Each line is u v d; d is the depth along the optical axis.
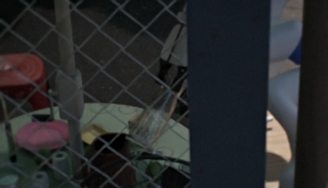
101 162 2.489
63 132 2.867
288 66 4.675
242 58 0.820
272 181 2.742
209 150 0.877
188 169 2.697
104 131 2.855
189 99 0.848
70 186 2.644
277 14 2.808
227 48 0.816
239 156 0.877
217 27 0.806
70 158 2.764
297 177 1.248
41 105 3.799
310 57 1.140
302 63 1.156
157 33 5.032
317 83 1.155
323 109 1.176
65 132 2.863
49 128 2.897
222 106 0.849
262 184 0.893
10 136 2.686
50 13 5.288
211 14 0.799
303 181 1.241
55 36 5.040
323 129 1.193
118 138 2.556
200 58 0.824
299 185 1.250
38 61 3.881
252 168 0.884
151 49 4.877
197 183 0.899
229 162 0.882
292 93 2.112
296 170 1.246
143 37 4.997
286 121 2.092
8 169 2.725
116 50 4.880
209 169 0.889
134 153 2.757
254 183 0.893
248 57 0.819
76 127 2.582
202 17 0.802
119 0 5.407
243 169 0.885
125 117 2.950
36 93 3.770
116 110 2.988
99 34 5.044
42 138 2.852
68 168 2.669
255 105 0.845
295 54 2.149
